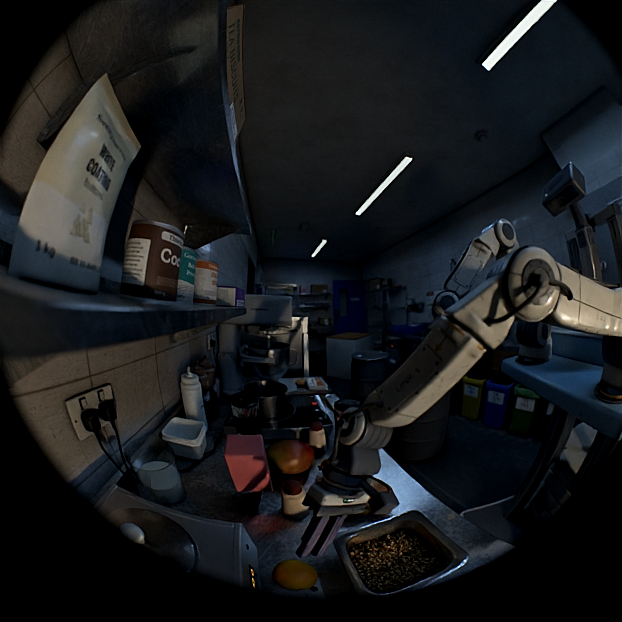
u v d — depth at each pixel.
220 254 1.243
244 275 2.340
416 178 1.824
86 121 0.056
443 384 0.170
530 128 0.834
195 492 0.135
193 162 0.341
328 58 0.722
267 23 0.475
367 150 1.485
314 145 1.431
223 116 0.247
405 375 0.203
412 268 3.402
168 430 0.276
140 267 0.190
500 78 0.580
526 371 0.289
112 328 0.069
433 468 0.719
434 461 0.795
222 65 0.162
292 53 0.677
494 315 0.162
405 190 2.058
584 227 0.206
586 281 0.101
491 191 1.820
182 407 0.438
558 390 0.144
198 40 0.108
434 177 1.775
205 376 0.536
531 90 0.527
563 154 0.664
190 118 0.231
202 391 0.497
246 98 0.936
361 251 4.519
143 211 0.380
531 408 0.643
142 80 0.124
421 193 2.096
